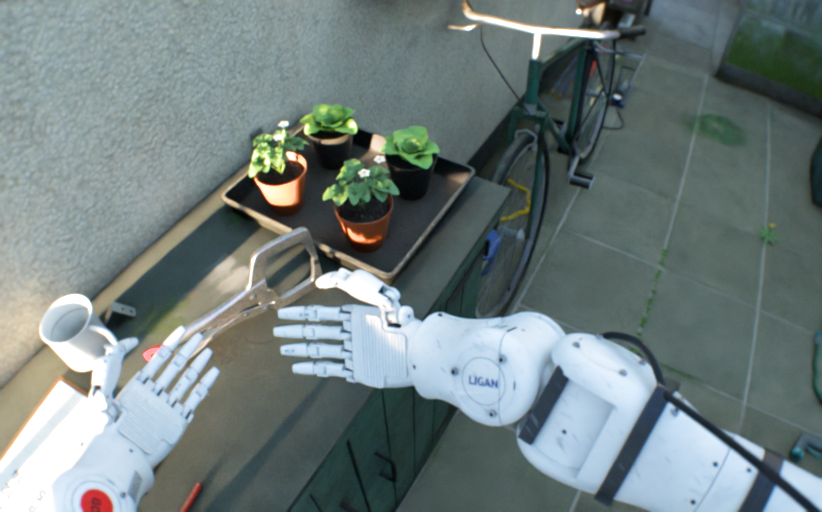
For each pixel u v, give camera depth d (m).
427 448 1.358
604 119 2.554
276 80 0.982
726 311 1.857
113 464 0.382
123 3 0.626
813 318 1.819
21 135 0.568
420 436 1.208
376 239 0.801
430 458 1.513
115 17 0.625
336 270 0.807
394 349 0.478
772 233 2.125
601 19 3.448
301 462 0.602
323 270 0.807
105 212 0.740
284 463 0.600
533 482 1.453
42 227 0.645
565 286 1.951
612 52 1.254
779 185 2.381
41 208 0.634
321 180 0.946
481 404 0.389
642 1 3.201
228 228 0.870
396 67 1.372
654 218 2.203
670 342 1.772
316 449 0.614
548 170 1.807
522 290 1.940
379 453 0.904
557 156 2.493
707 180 2.390
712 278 1.970
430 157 0.832
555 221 2.186
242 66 0.886
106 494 0.355
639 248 2.082
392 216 0.881
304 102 1.089
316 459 0.605
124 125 0.714
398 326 0.484
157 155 0.795
